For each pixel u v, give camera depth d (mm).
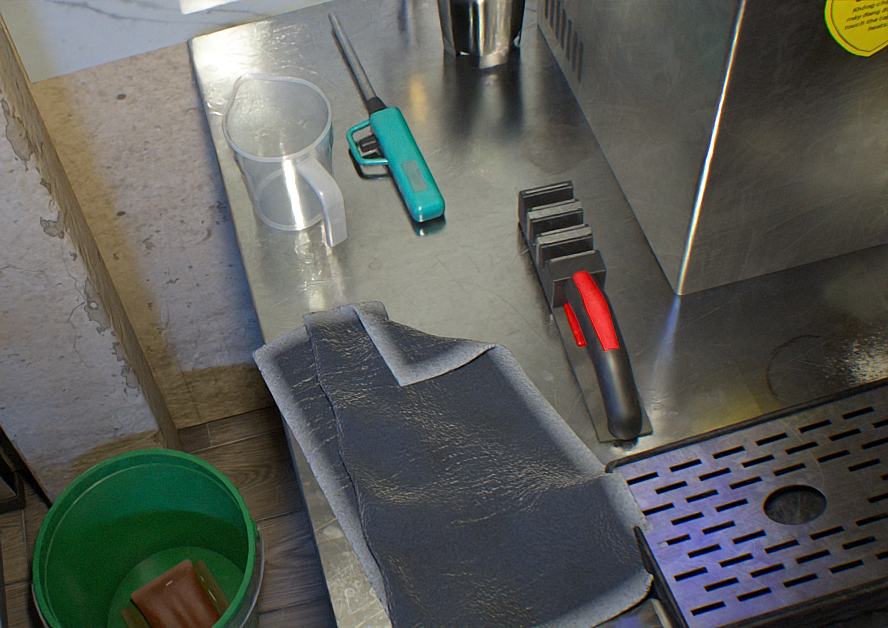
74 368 1511
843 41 775
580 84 1090
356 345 999
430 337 986
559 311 993
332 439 967
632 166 1006
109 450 1683
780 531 823
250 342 1757
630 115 979
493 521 897
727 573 814
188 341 1727
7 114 1157
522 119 1116
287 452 1859
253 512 1814
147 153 1410
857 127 849
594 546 860
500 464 923
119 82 1316
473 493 910
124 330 1561
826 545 813
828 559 807
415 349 979
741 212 905
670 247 965
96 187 1440
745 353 946
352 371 985
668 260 978
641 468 866
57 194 1291
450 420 955
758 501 837
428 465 927
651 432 922
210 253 1578
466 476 921
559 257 972
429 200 1057
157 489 1684
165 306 1651
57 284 1373
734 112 812
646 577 837
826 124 840
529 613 860
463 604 862
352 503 933
